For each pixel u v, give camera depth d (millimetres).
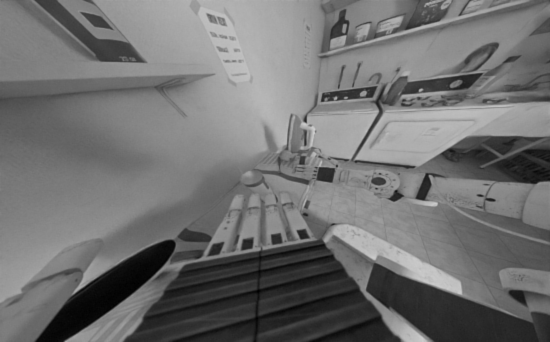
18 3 148
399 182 251
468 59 959
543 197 137
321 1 892
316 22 920
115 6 203
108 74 146
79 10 138
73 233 231
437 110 837
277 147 951
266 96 638
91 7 144
